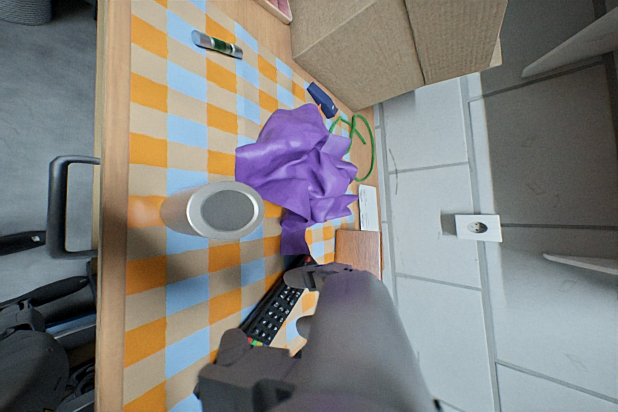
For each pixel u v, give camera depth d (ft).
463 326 1.634
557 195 1.332
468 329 1.613
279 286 0.742
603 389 1.202
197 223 0.390
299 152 0.688
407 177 1.934
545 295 1.355
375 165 2.013
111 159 0.444
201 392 0.260
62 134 2.120
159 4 0.542
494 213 1.530
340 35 0.884
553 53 1.205
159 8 0.541
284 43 0.977
